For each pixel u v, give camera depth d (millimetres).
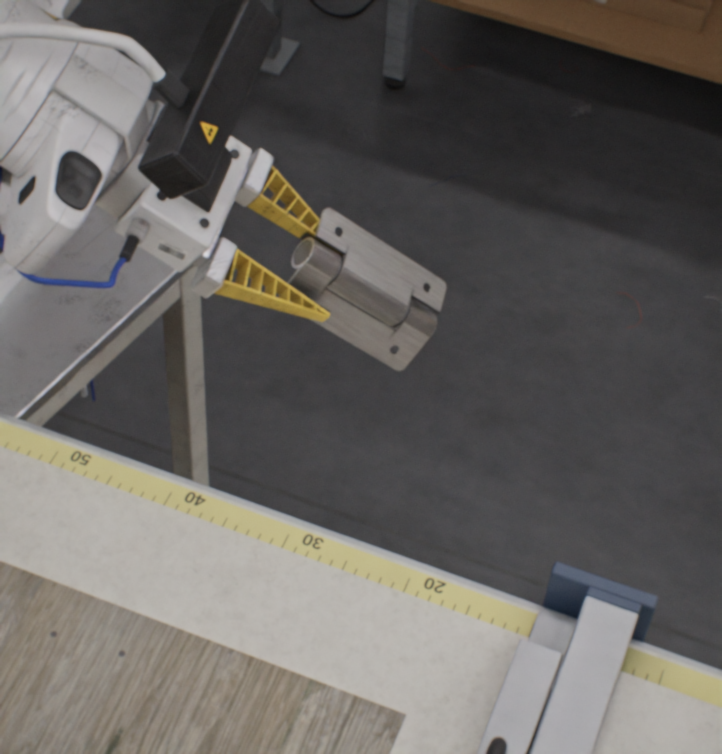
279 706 1140
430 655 1175
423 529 2309
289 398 2451
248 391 2455
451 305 2592
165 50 2962
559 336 2561
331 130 2846
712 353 2556
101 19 3010
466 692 1157
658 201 2774
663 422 2460
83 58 849
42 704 1131
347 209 2720
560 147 2849
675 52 2720
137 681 1147
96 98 844
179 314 1634
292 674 1157
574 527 2326
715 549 2314
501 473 2381
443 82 2946
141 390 2445
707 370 2532
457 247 2677
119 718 1128
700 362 2542
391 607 1199
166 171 802
